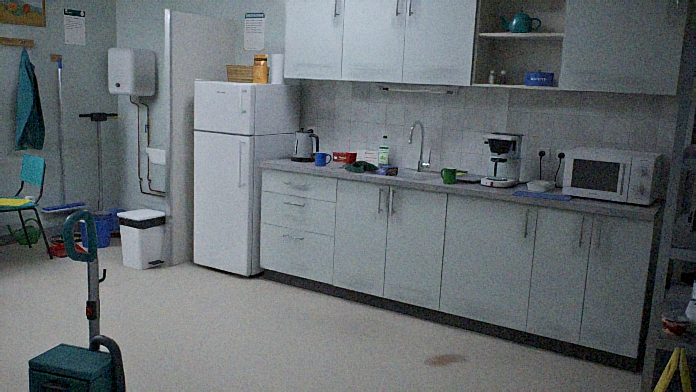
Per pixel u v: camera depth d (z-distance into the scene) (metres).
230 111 4.672
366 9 4.328
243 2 5.283
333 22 4.477
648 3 3.431
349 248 4.365
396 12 4.166
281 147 4.940
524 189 3.913
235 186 4.737
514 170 4.017
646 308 3.574
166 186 4.984
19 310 4.024
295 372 3.348
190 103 5.039
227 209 4.808
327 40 4.521
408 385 3.261
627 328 3.474
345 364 3.470
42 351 3.457
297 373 3.337
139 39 5.983
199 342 3.667
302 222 4.549
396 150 4.697
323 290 4.600
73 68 5.801
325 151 5.028
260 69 4.747
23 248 5.401
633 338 3.464
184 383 3.173
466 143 4.405
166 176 4.970
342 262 4.410
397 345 3.754
